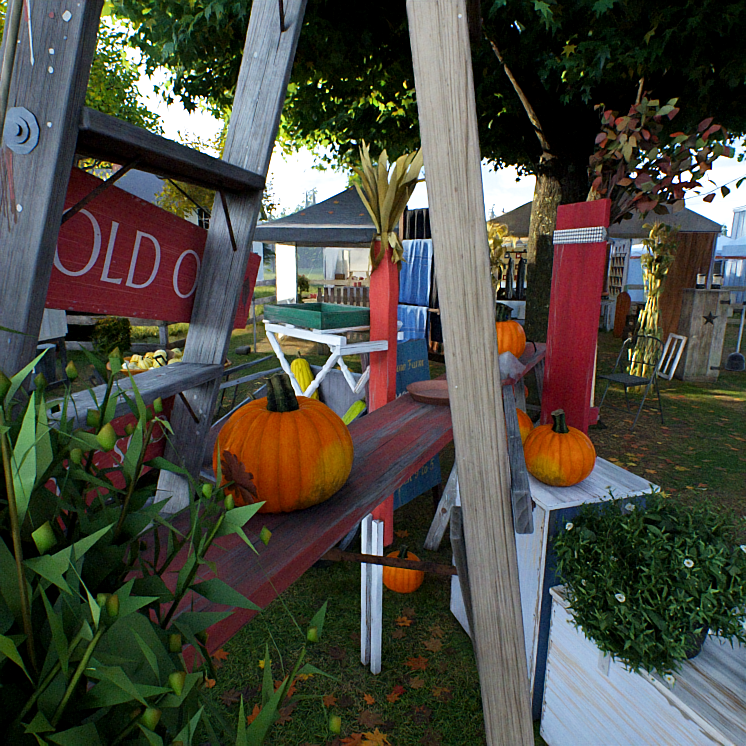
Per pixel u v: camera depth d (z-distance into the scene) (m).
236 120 0.838
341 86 3.501
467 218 0.425
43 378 0.255
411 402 1.477
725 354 9.191
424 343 3.050
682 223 8.041
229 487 0.295
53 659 0.158
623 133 1.675
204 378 0.900
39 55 0.458
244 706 1.767
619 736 1.327
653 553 1.170
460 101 0.410
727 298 6.675
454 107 0.412
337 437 0.803
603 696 1.370
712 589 1.135
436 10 0.402
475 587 0.483
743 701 1.144
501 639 0.487
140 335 10.019
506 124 5.019
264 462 0.738
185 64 3.466
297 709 1.759
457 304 0.439
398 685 1.864
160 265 0.822
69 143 0.479
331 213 8.792
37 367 5.898
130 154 0.588
